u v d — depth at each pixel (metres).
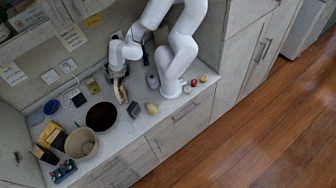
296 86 1.931
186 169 1.648
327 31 2.294
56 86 1.154
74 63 1.117
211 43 0.993
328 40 2.210
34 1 0.593
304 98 1.843
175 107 1.027
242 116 1.841
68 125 1.057
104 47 1.182
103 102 1.053
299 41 1.862
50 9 0.535
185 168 1.654
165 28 1.133
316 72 1.986
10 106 1.030
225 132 1.780
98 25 1.059
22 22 0.590
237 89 1.547
